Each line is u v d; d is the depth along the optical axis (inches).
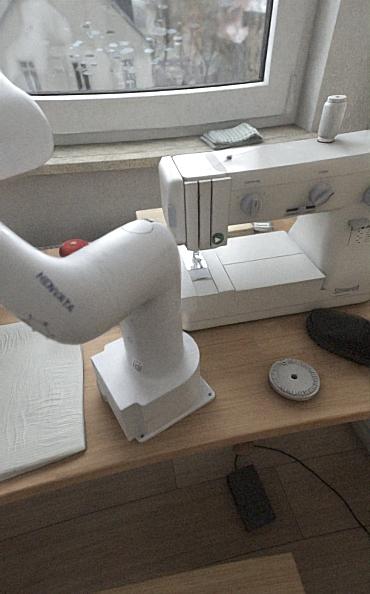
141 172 37.07
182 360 18.64
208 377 21.65
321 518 42.06
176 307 15.86
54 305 11.09
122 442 18.66
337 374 21.65
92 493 44.59
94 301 11.55
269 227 34.44
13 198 36.30
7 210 36.94
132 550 40.21
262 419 19.41
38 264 11.19
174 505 43.18
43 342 24.11
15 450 18.35
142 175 37.29
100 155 35.07
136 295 12.92
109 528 41.80
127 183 37.50
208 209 19.87
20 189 35.88
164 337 16.30
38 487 17.42
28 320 11.69
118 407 16.93
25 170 15.77
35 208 37.32
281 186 19.97
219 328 24.94
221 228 20.86
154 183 38.09
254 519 41.03
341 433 49.59
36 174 33.61
